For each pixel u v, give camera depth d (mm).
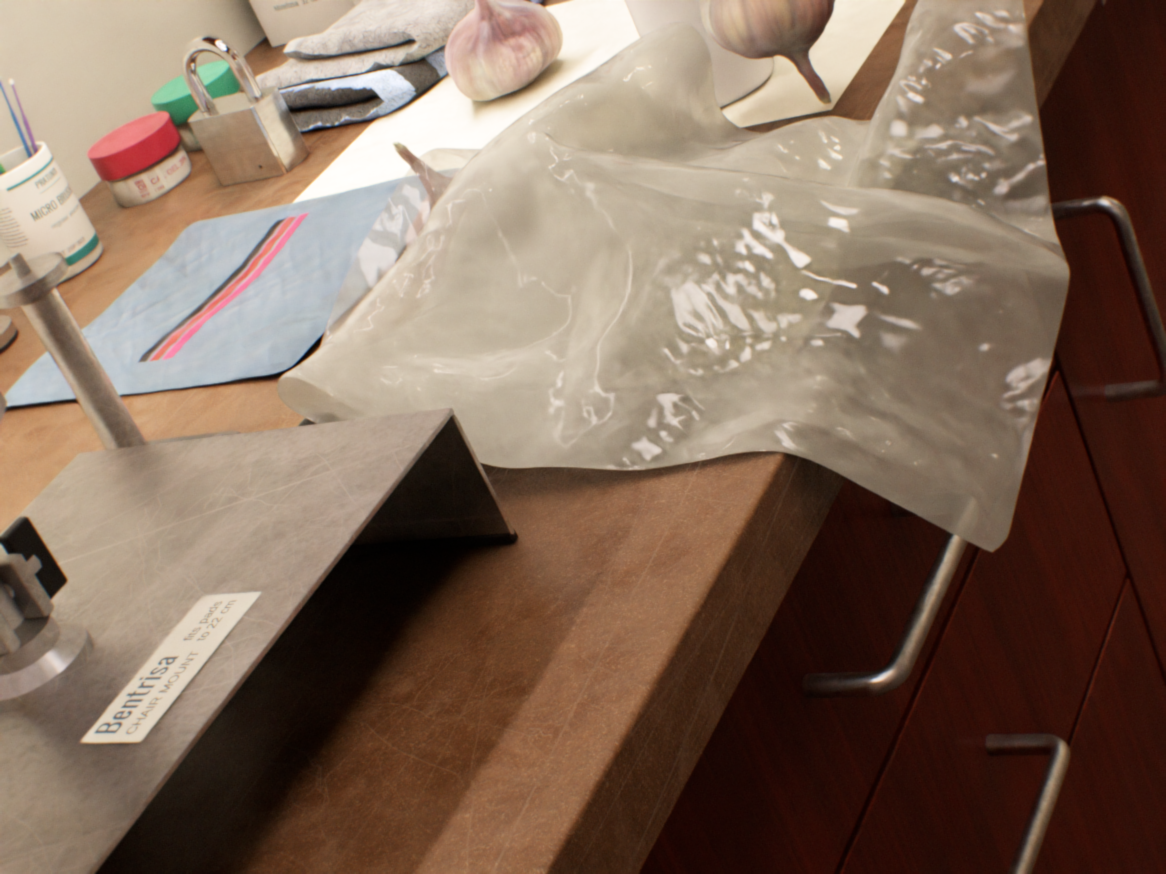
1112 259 961
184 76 1047
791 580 613
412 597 632
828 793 674
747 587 591
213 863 554
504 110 993
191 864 557
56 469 835
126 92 1203
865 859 692
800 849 655
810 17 795
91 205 1140
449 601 622
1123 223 880
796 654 665
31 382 919
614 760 525
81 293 1015
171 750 511
